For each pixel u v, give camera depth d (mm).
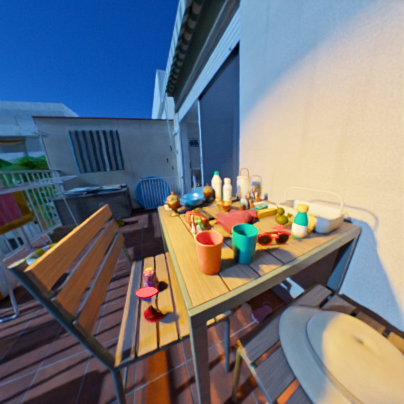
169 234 493
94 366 592
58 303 235
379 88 378
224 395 495
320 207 508
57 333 728
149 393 510
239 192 868
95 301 326
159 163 3135
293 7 543
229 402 478
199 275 297
